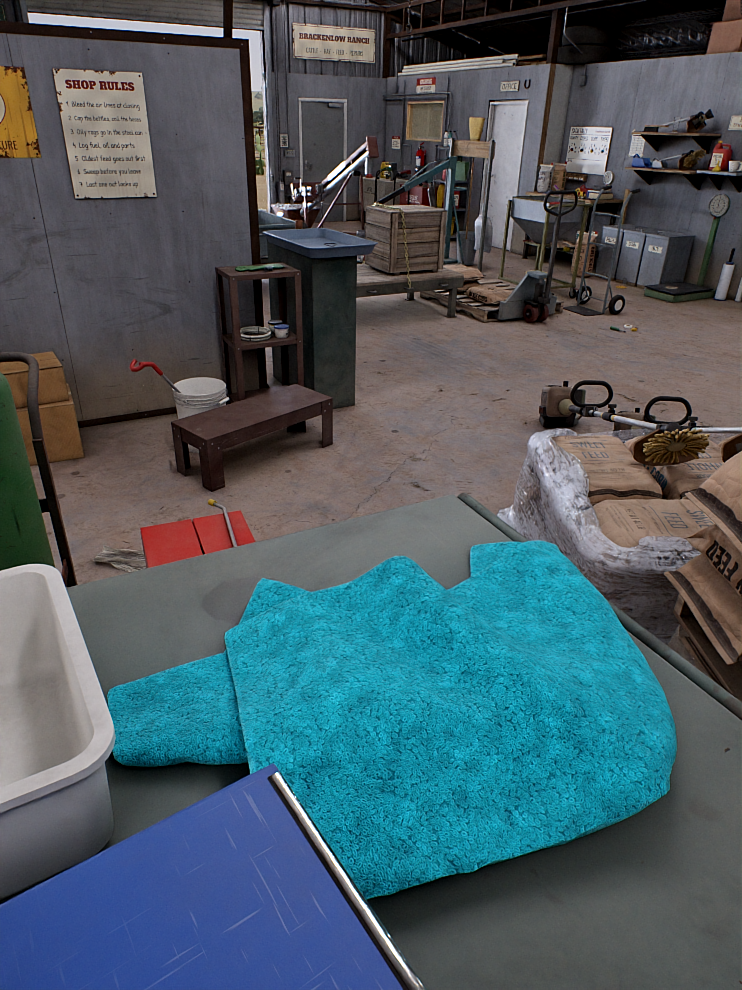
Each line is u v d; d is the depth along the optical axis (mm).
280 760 276
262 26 11145
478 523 491
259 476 3714
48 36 3322
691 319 6980
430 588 351
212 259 4151
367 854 248
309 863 184
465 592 392
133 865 182
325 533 475
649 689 315
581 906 251
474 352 5817
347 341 4424
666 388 5106
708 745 318
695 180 7799
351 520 491
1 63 3287
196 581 423
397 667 316
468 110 10647
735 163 7219
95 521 3267
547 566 399
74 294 3888
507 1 10154
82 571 2906
